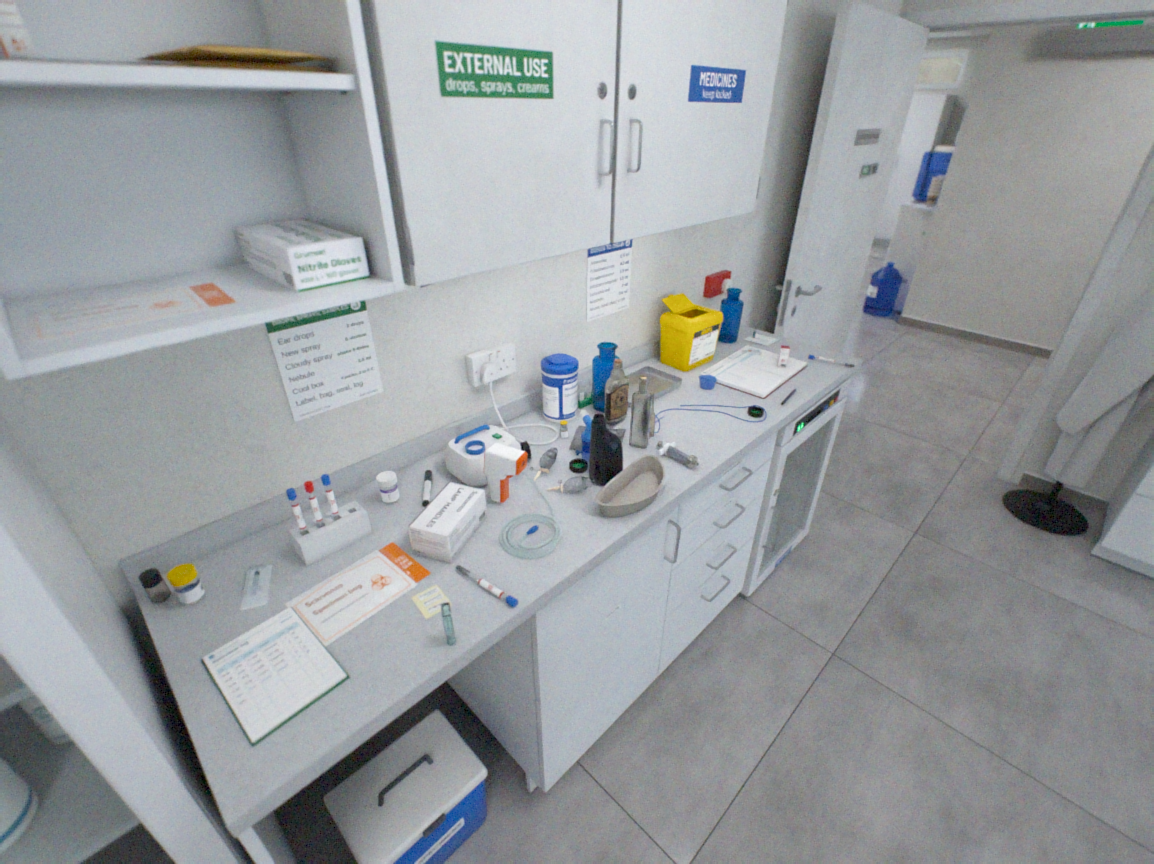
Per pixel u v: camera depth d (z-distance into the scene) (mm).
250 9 877
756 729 1747
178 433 1041
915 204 4943
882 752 1688
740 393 1816
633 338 1978
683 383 1877
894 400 3730
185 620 1000
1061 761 1668
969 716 1790
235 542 1178
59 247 820
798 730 1745
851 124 2214
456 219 941
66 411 910
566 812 1536
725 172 1460
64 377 892
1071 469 2472
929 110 7029
